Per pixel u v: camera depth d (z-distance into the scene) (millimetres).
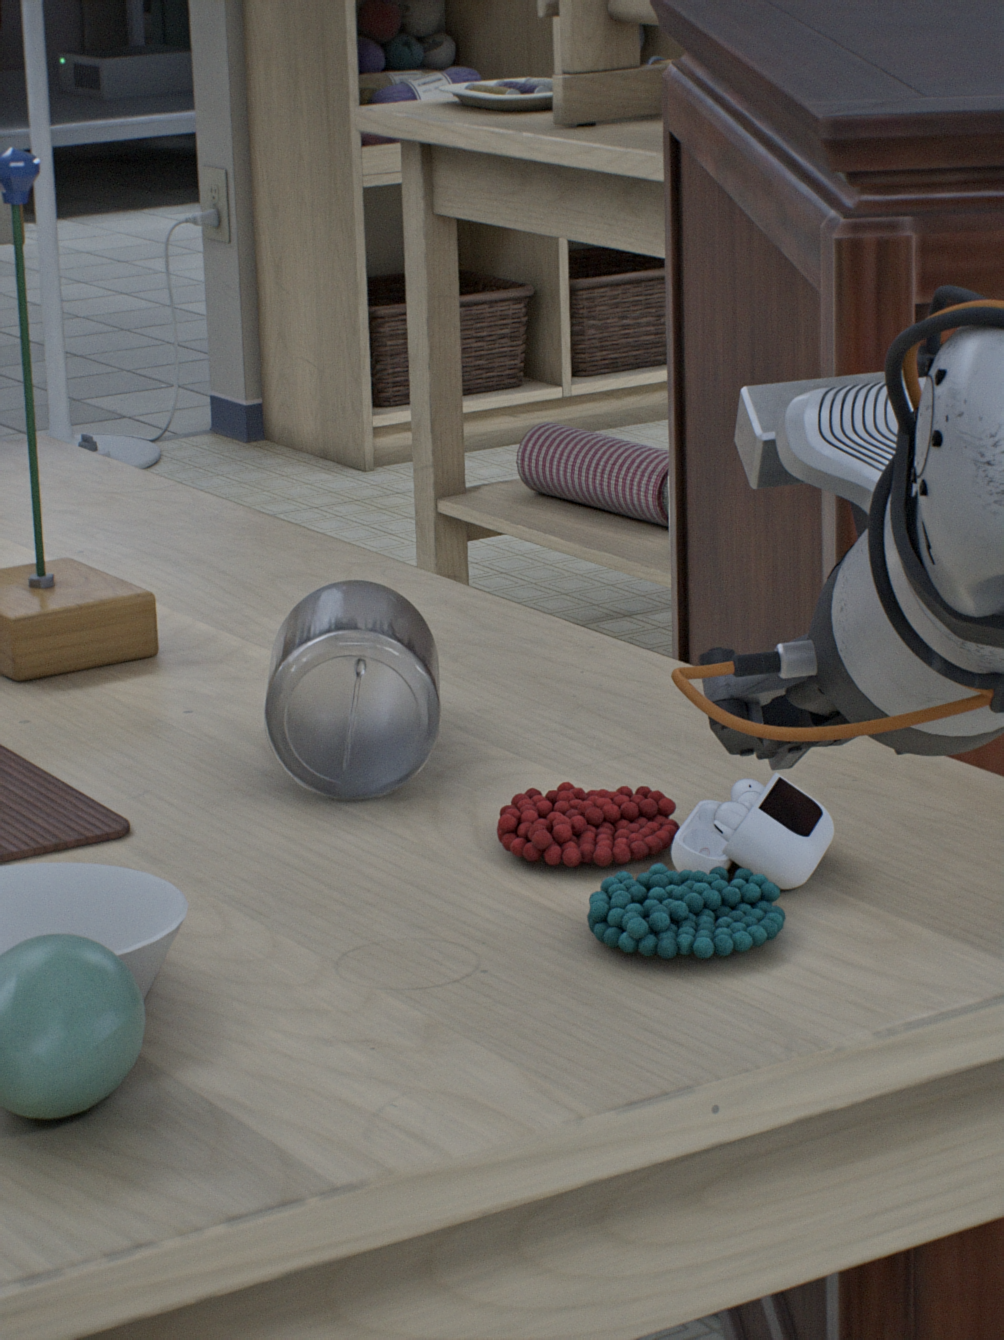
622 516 4232
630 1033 1216
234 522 2005
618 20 3972
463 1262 1198
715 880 1322
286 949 1310
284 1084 1181
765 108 1877
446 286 4301
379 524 5229
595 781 1502
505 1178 1132
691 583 2460
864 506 1064
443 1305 1197
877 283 1677
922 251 1674
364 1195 1102
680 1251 1251
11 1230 1073
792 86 1776
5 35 10508
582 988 1260
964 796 1465
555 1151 1141
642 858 1383
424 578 1862
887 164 1661
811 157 1834
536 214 4071
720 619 2290
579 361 5836
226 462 5697
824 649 1071
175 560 1919
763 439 1093
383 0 5749
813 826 1365
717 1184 1254
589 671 1673
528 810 1406
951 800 1460
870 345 1685
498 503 4322
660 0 2345
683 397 2448
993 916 1321
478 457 5674
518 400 5725
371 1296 1179
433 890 1370
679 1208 1247
